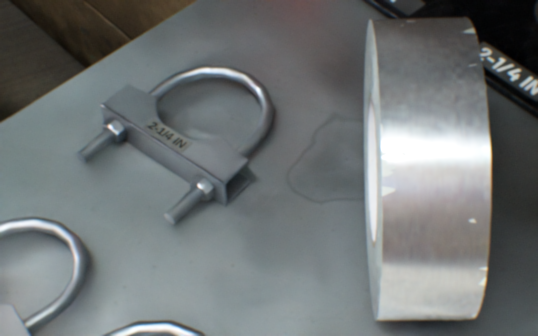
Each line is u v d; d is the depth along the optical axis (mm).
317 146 620
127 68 666
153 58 671
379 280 472
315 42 673
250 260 572
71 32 1800
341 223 585
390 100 449
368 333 541
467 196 441
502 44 656
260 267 569
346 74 655
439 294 466
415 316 488
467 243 447
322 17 687
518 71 641
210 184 586
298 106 640
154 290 563
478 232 445
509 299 550
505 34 662
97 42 1730
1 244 586
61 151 626
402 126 444
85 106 648
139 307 557
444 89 450
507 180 598
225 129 631
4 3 1972
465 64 457
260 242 579
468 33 474
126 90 625
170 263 573
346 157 614
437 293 465
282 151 618
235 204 596
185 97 649
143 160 619
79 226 591
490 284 556
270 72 659
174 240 582
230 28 684
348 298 555
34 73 1855
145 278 568
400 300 470
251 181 606
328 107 638
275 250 575
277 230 584
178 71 663
